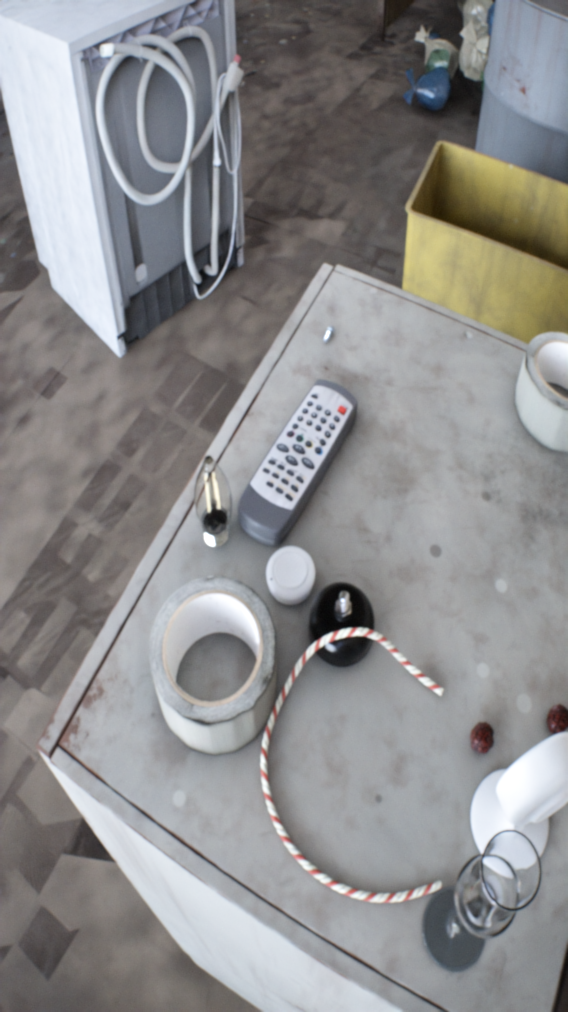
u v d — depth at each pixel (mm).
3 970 1173
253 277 2352
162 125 1806
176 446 1921
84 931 1227
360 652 510
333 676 523
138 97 1681
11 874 1282
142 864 566
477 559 580
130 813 465
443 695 512
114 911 1252
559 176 1888
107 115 1647
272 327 2199
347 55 3558
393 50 3620
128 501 1816
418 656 531
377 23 3663
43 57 1576
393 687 517
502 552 583
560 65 1675
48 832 1335
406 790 473
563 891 425
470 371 710
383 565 578
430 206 1658
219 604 517
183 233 2084
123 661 531
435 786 473
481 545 588
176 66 1678
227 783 478
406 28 3859
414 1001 393
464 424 667
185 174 1953
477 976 399
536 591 561
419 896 431
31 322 2257
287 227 2529
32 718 1477
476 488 623
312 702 512
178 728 479
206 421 1972
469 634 540
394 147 2907
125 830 482
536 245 1636
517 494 618
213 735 465
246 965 679
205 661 532
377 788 474
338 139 2945
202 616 525
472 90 3251
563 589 561
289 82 3328
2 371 2122
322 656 518
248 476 633
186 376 2079
